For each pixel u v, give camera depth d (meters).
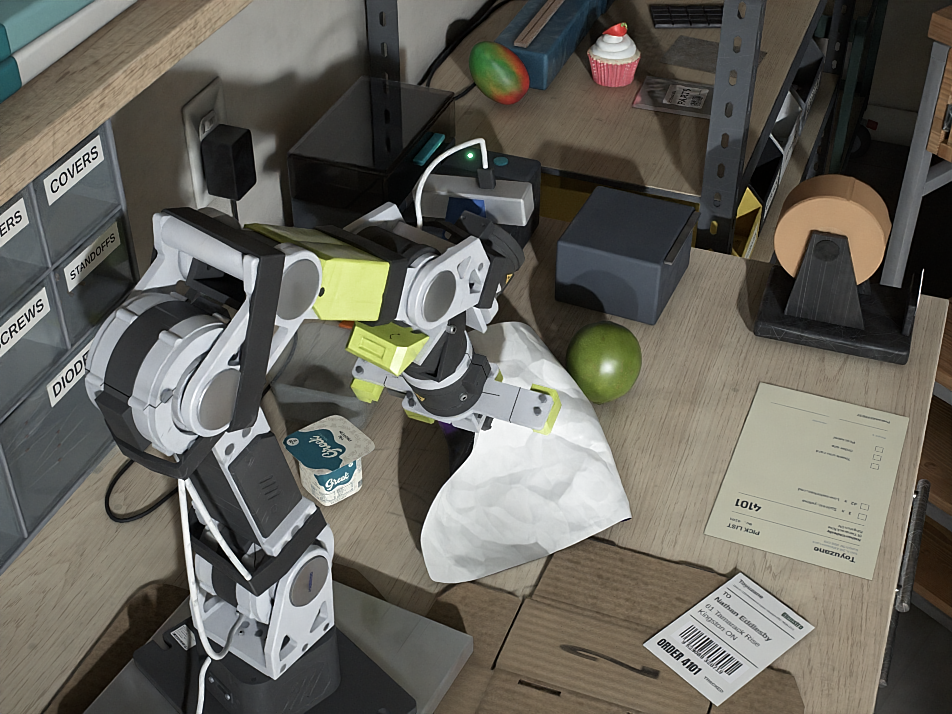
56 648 1.044
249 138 1.308
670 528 1.146
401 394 1.066
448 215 1.029
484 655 1.036
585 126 1.691
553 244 1.484
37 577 1.101
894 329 1.328
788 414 1.261
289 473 0.845
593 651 1.039
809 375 1.307
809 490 1.181
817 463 1.209
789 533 1.141
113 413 0.735
